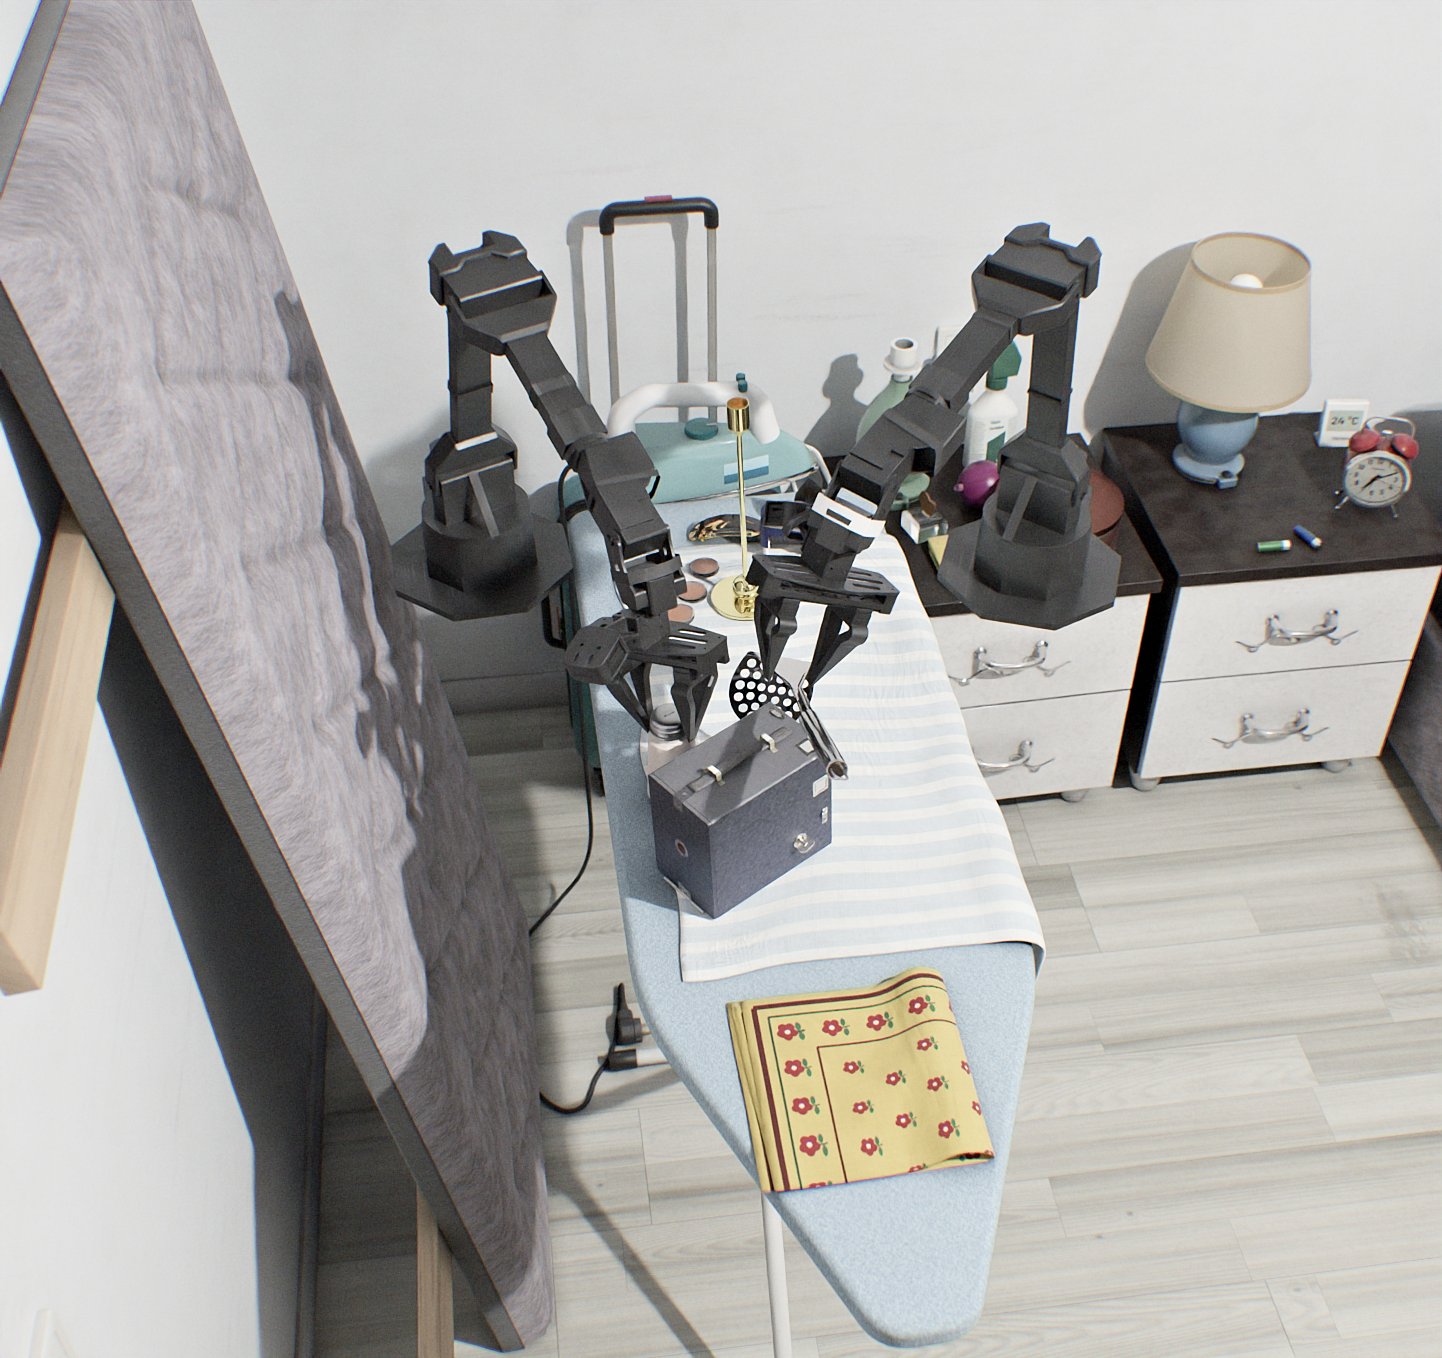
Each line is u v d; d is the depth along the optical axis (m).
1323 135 2.710
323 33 2.404
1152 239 2.788
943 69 2.558
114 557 1.420
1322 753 3.017
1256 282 2.677
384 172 2.545
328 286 2.649
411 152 2.531
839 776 1.533
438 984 2.038
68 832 1.249
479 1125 2.075
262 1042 2.212
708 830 1.624
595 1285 2.393
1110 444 2.956
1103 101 2.624
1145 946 2.833
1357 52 2.628
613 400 2.761
